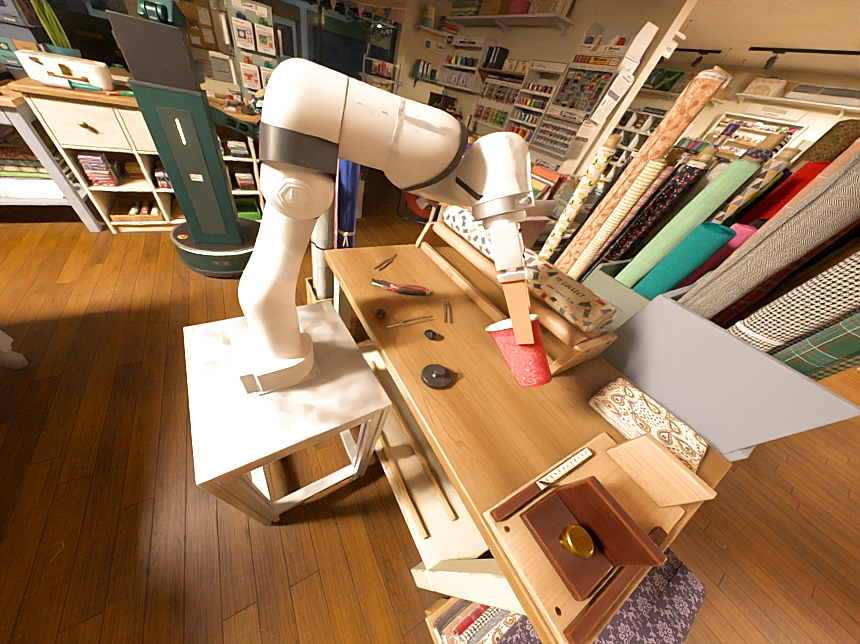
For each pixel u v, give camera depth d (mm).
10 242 1640
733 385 547
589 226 1174
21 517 808
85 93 1399
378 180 3981
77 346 1234
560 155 2653
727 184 870
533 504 395
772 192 1007
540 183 1491
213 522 879
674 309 601
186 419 1092
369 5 4255
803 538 1206
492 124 3574
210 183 1384
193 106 1159
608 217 1051
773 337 554
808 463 1532
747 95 4152
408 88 5405
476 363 605
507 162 318
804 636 948
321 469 1051
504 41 3213
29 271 1502
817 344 463
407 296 743
